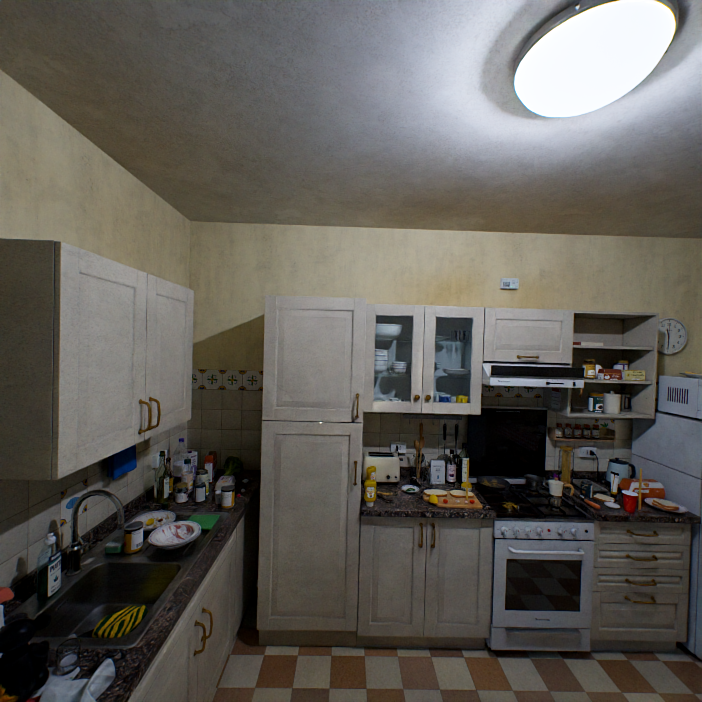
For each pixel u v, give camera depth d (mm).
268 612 2088
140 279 1450
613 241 2673
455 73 1148
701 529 2118
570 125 1394
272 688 1895
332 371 2069
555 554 2035
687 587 2134
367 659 2085
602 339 2664
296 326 2060
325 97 1274
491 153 1604
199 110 1366
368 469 2319
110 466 1728
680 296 2691
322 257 2633
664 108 1287
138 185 1967
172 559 1528
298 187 2001
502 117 1356
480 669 2042
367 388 2325
